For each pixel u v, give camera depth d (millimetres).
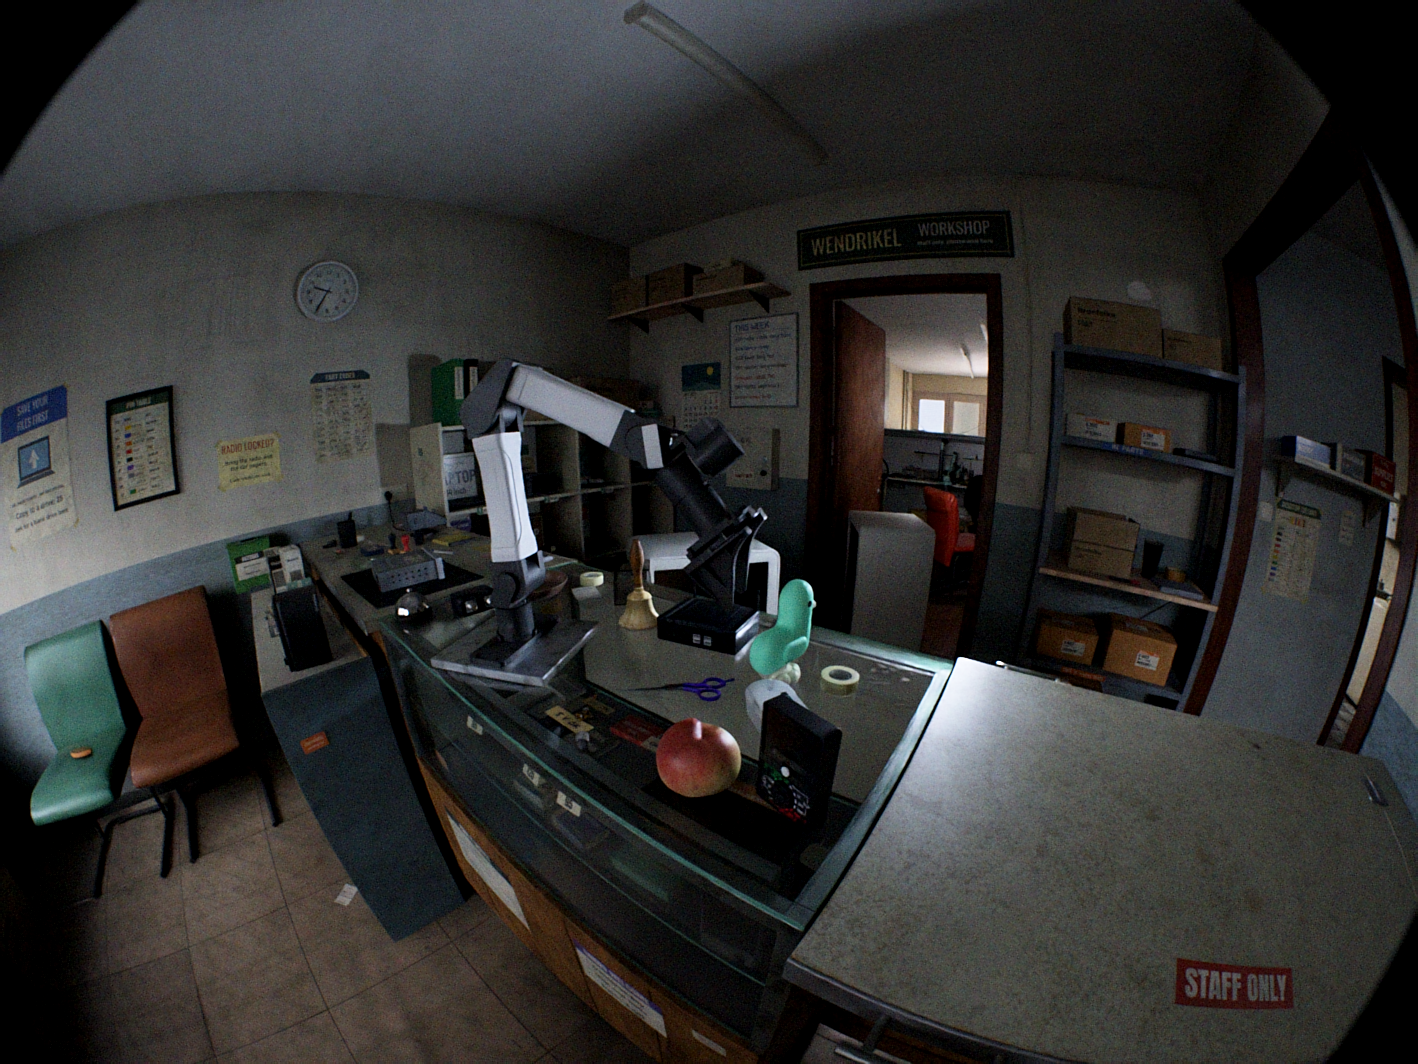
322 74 604
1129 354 1097
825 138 1421
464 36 689
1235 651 1207
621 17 735
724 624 774
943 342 5281
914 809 419
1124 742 451
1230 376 837
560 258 2451
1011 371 1695
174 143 458
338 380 1708
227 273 1122
